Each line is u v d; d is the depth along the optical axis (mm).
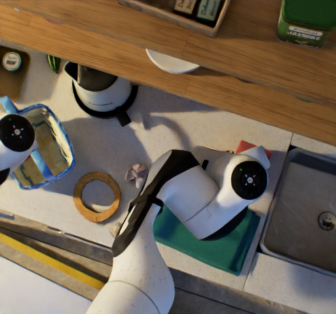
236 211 1393
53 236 2769
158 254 1285
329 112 1460
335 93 1181
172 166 1380
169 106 1900
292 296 1829
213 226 1396
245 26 1200
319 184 2005
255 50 1194
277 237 1990
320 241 1985
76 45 1495
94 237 1864
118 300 1207
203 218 1393
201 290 2726
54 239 2767
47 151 1894
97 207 1873
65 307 1867
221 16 1151
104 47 1492
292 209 1998
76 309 1865
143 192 1366
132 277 1241
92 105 1834
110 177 1867
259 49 1194
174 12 1192
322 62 1188
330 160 1868
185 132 1890
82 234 1866
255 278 1838
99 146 1893
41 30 1501
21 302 1872
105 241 1861
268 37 1196
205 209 1391
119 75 1497
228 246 1827
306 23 1080
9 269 1884
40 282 1877
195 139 1887
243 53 1194
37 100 1914
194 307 2718
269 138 1881
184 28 1203
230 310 2713
